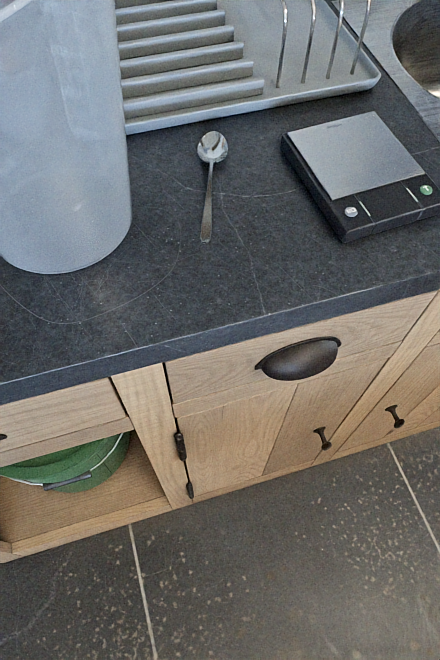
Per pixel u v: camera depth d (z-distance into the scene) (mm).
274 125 496
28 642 990
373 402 812
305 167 440
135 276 399
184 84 517
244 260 409
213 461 833
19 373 354
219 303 387
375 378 697
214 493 1096
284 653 985
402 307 504
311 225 429
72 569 1057
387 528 1106
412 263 409
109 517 1037
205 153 470
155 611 1020
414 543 1091
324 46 563
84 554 1073
